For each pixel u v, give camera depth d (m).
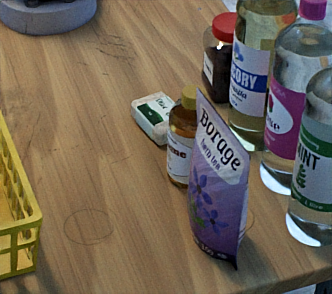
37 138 1.199
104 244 1.049
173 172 1.114
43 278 1.005
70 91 1.282
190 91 1.054
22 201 1.019
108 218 1.083
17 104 1.257
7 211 1.084
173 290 0.995
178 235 1.062
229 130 0.924
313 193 0.990
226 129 0.932
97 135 1.206
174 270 1.018
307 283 1.029
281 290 1.019
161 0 1.484
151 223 1.077
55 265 1.021
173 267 1.022
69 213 1.088
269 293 1.015
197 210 1.010
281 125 1.046
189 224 1.077
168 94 1.280
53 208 1.094
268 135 1.078
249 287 0.999
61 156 1.171
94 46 1.373
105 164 1.160
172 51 1.365
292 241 1.056
